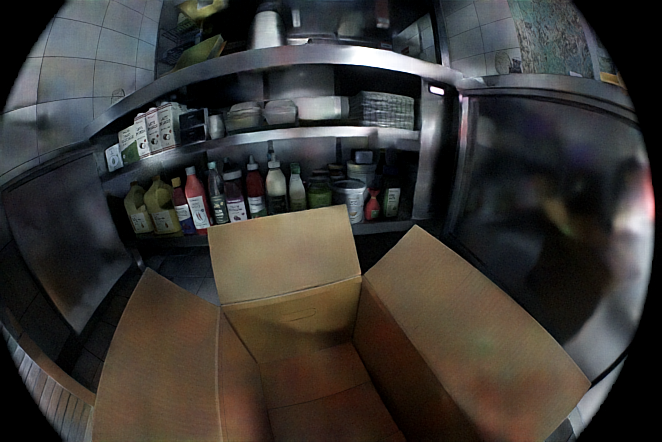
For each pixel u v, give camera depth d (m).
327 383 0.410
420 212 0.782
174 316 0.230
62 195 0.221
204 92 0.590
